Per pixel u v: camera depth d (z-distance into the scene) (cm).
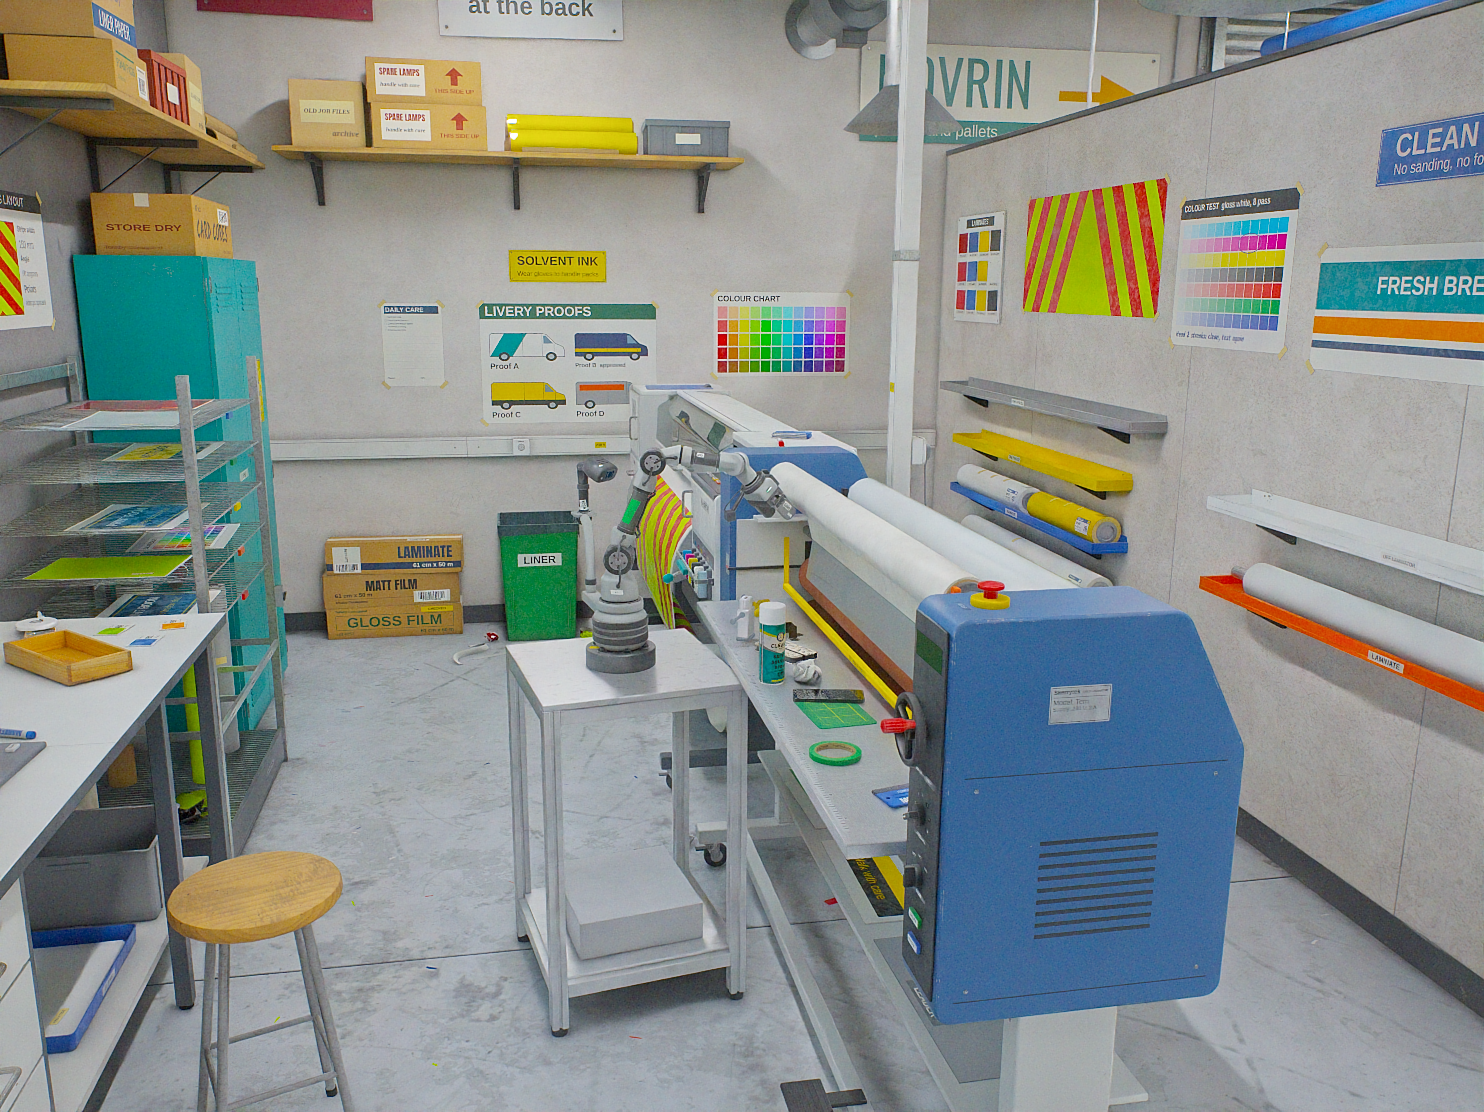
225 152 500.5
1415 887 327.0
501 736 491.0
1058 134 518.7
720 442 570.1
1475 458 301.5
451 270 613.1
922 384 674.0
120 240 437.4
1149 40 655.4
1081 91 652.8
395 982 317.6
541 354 630.7
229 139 532.1
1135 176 457.3
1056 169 521.8
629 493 593.2
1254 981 320.7
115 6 382.5
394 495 632.5
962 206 629.1
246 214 589.3
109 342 435.2
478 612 654.1
